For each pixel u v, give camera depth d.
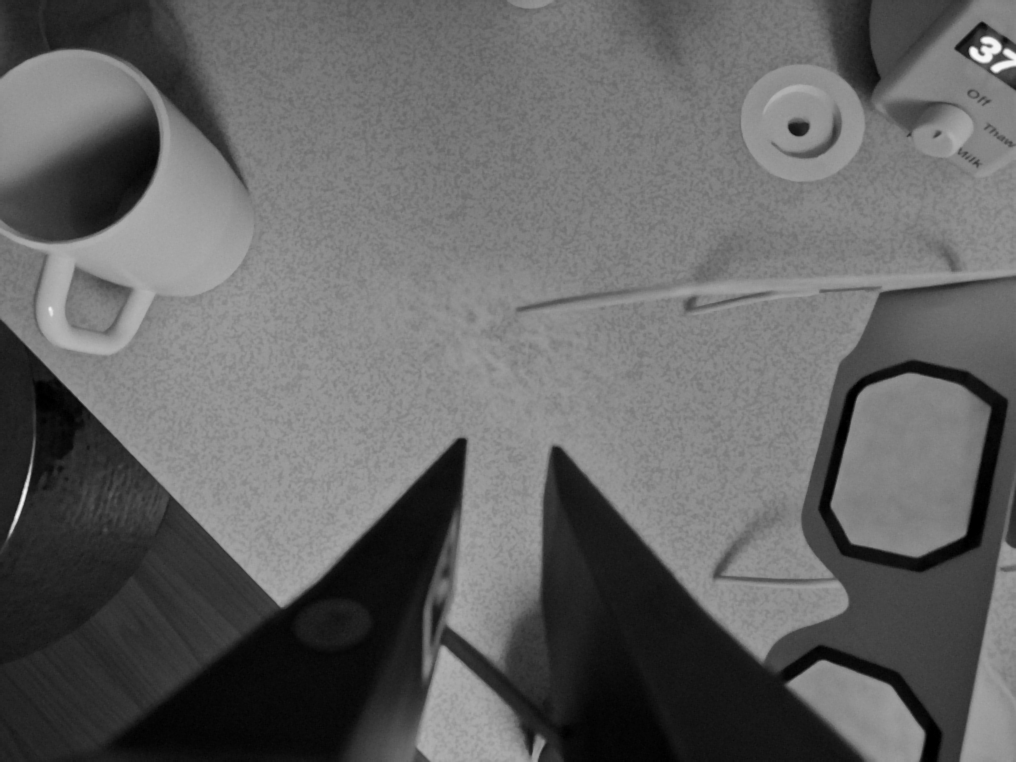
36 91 0.289
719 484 0.339
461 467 0.092
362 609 0.063
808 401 0.342
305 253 0.362
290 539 0.345
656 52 0.367
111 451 1.065
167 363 0.359
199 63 0.378
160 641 1.238
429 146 0.366
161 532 1.261
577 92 0.366
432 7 0.376
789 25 0.366
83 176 0.337
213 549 1.253
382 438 0.349
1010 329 0.144
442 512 0.081
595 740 0.071
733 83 0.363
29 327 0.364
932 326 0.158
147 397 0.357
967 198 0.351
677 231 0.355
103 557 1.107
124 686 1.231
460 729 0.331
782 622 0.331
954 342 0.153
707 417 0.344
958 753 0.123
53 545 0.991
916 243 0.349
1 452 0.937
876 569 0.147
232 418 0.354
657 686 0.058
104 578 1.140
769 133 0.274
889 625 0.141
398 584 0.068
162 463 0.352
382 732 0.061
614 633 0.066
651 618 0.067
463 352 0.353
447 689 0.334
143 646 1.238
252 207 0.361
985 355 0.146
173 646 1.236
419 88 0.370
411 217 0.362
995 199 0.350
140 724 0.050
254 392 0.355
